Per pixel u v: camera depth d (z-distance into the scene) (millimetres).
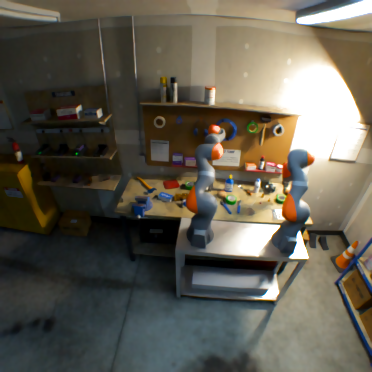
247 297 2226
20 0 828
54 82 2085
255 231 1979
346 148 2218
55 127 2380
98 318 2118
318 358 1767
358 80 1792
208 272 2369
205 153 1768
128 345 1915
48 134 2450
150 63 1942
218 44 1791
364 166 2335
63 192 3021
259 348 1889
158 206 2251
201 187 1700
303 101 2003
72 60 1944
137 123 2324
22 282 2358
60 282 2423
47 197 2949
